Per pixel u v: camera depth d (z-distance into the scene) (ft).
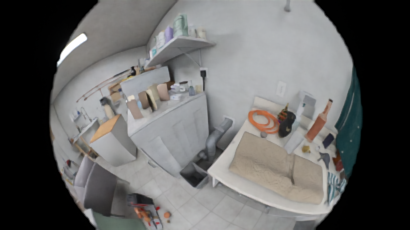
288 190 0.306
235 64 1.814
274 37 0.753
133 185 2.055
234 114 2.685
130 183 2.077
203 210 1.693
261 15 0.548
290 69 0.908
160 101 2.178
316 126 0.551
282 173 0.508
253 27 0.891
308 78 0.644
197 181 2.860
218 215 1.461
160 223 0.875
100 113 3.358
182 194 2.291
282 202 0.265
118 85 4.425
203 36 1.496
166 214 1.266
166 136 1.882
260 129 1.260
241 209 1.516
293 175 0.436
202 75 2.595
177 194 2.264
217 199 2.090
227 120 2.824
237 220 1.130
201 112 2.651
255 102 1.932
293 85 1.015
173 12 1.498
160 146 1.798
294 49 0.591
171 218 1.233
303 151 0.620
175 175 2.659
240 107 2.401
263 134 1.125
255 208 1.368
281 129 0.958
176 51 2.078
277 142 0.996
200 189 2.533
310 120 0.853
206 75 2.627
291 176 0.453
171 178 2.914
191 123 2.461
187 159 2.937
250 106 2.146
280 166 0.629
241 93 2.157
